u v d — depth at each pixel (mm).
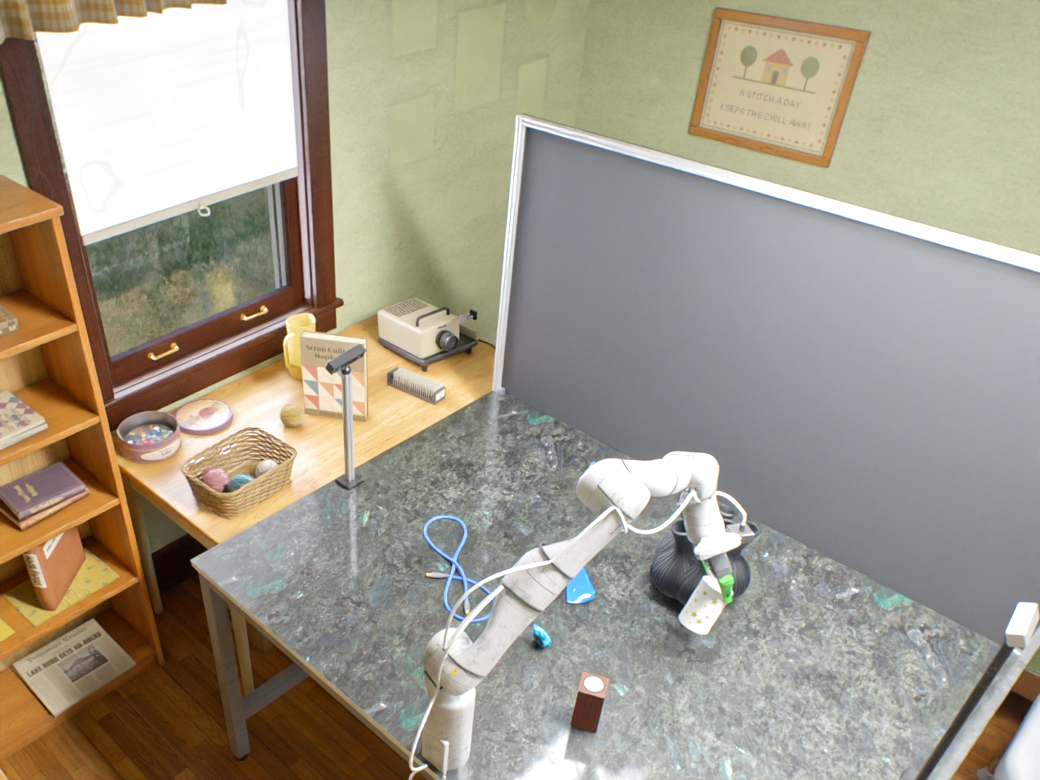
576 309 2544
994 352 1808
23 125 2256
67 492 2583
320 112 2886
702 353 2306
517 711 1935
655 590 2214
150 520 3216
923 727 1895
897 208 3132
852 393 2062
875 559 2204
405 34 3013
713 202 2105
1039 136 2757
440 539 2366
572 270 2494
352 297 3421
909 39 2886
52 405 2507
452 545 2347
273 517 2440
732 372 2267
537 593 1571
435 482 2553
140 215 2643
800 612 2153
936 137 2953
